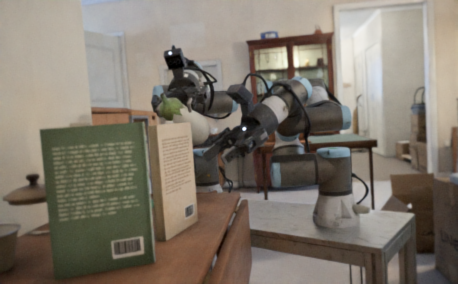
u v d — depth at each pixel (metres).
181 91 0.922
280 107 0.872
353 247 0.914
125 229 0.553
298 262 2.349
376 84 7.047
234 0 4.727
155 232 0.721
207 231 0.705
